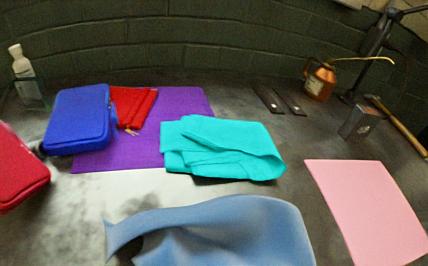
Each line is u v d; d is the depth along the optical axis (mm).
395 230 229
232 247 219
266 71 547
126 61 515
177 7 399
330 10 356
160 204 269
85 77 504
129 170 303
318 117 409
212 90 450
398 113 627
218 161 298
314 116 410
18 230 245
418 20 285
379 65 459
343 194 274
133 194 278
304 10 373
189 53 506
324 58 484
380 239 223
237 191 281
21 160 251
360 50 427
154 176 296
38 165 268
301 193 278
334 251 222
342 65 493
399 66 439
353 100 468
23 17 365
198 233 216
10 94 483
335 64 495
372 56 350
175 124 346
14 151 251
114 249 189
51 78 526
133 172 301
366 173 303
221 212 204
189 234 220
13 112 420
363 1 306
